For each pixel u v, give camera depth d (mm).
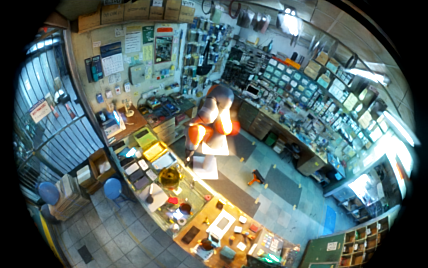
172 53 1565
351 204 1742
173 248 1095
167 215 770
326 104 1791
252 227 815
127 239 960
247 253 635
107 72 953
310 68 1660
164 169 813
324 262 549
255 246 651
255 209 1752
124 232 1015
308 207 1856
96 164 1248
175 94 2156
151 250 978
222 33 1807
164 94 2004
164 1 759
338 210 1773
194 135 858
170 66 1711
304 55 1767
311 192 2144
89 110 948
